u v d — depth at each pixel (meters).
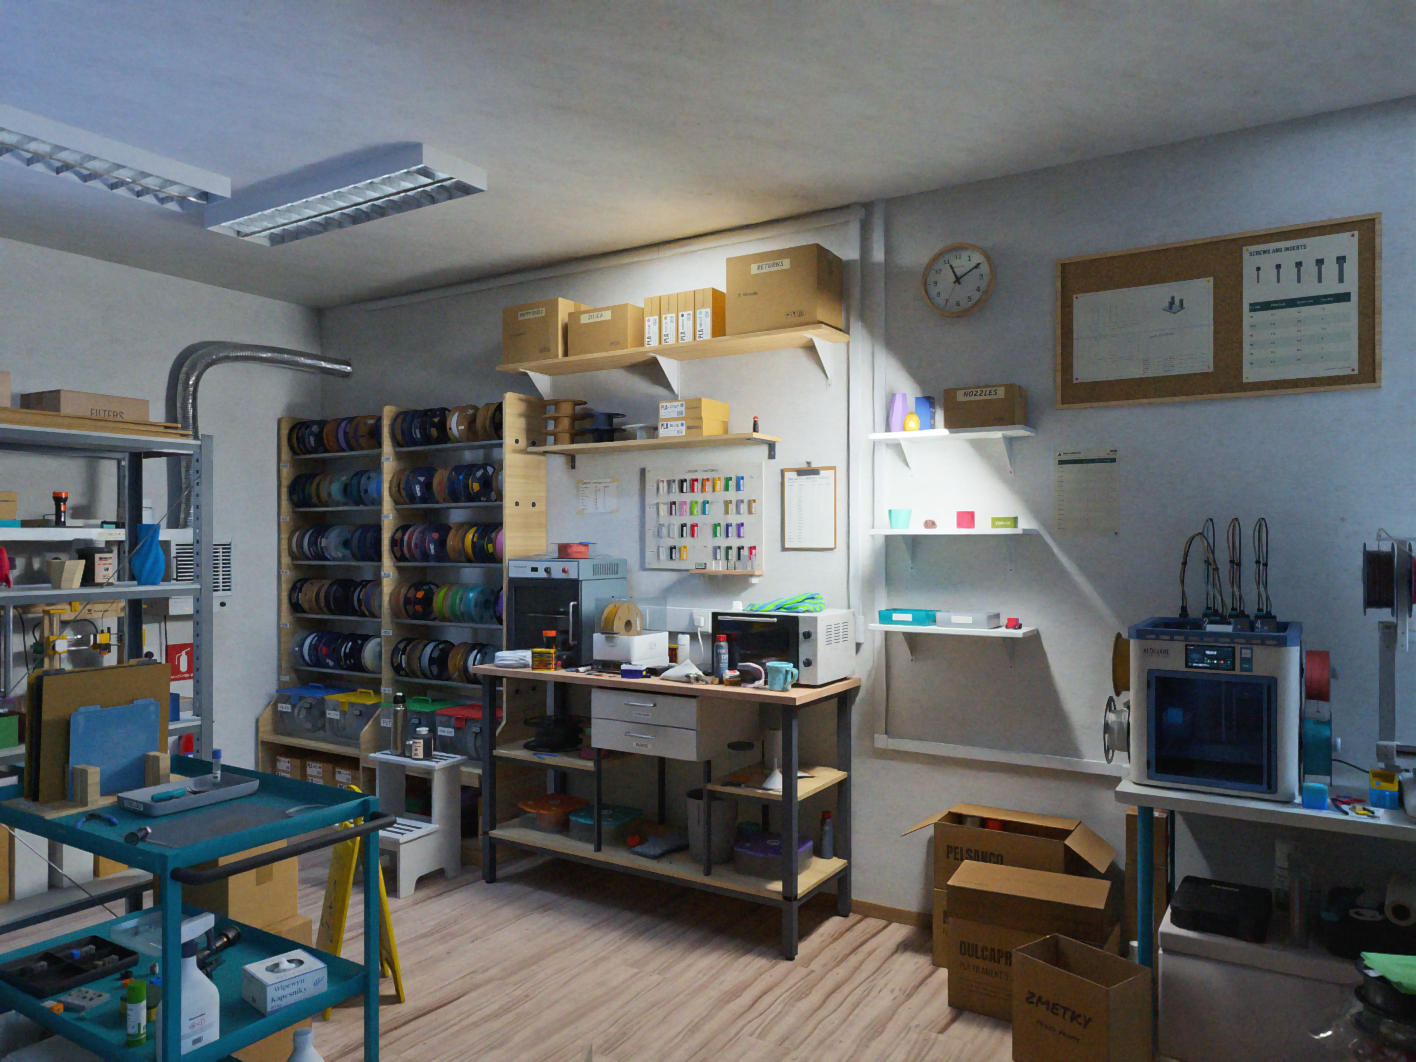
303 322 5.373
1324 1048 2.511
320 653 5.079
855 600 3.731
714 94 2.822
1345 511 2.918
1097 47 2.554
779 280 3.642
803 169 3.394
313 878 4.141
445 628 4.940
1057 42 2.528
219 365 4.964
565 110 2.926
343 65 2.647
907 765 3.644
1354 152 2.906
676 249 4.162
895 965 3.291
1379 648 2.617
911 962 3.314
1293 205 2.988
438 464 4.966
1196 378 3.123
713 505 4.079
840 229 3.788
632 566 4.318
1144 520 3.211
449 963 3.309
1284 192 3.001
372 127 3.045
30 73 2.691
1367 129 2.889
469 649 4.560
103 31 2.469
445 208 3.791
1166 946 2.708
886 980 3.179
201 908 2.468
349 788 3.167
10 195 3.644
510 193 3.627
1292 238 2.983
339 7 2.359
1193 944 2.672
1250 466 3.050
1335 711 2.931
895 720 3.669
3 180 3.492
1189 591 3.141
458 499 4.644
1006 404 3.262
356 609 5.154
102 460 4.488
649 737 3.569
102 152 3.110
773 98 2.847
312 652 5.110
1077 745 3.323
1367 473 2.889
